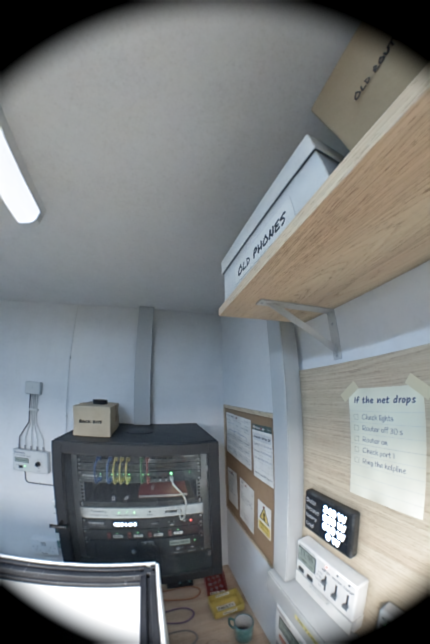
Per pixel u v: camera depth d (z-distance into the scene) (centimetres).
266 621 41.5
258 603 49.2
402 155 10.3
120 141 29.4
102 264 69.2
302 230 20.3
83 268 70.1
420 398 22.4
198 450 63.4
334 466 35.7
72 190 37.8
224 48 16.4
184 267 75.7
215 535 55.3
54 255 59.8
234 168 37.8
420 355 23.3
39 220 39.4
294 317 40.2
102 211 45.9
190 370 111.6
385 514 22.5
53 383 87.0
